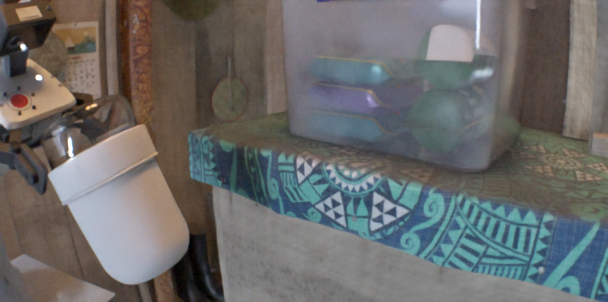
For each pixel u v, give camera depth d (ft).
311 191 1.377
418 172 1.210
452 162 1.311
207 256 6.712
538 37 1.765
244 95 7.399
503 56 1.919
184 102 6.430
